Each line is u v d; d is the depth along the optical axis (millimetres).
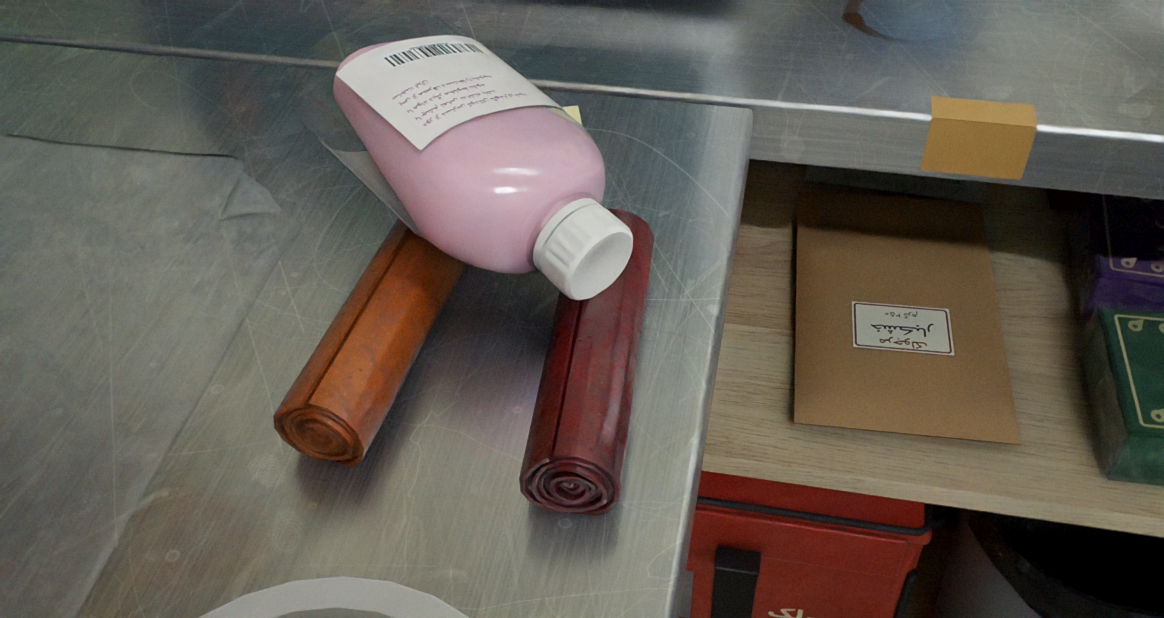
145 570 346
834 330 858
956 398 807
